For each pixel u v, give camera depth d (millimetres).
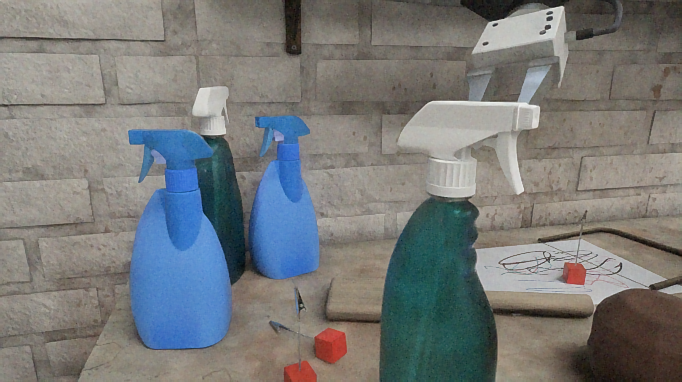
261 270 649
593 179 896
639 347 375
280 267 643
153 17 628
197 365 455
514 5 502
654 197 952
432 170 296
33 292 692
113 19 617
